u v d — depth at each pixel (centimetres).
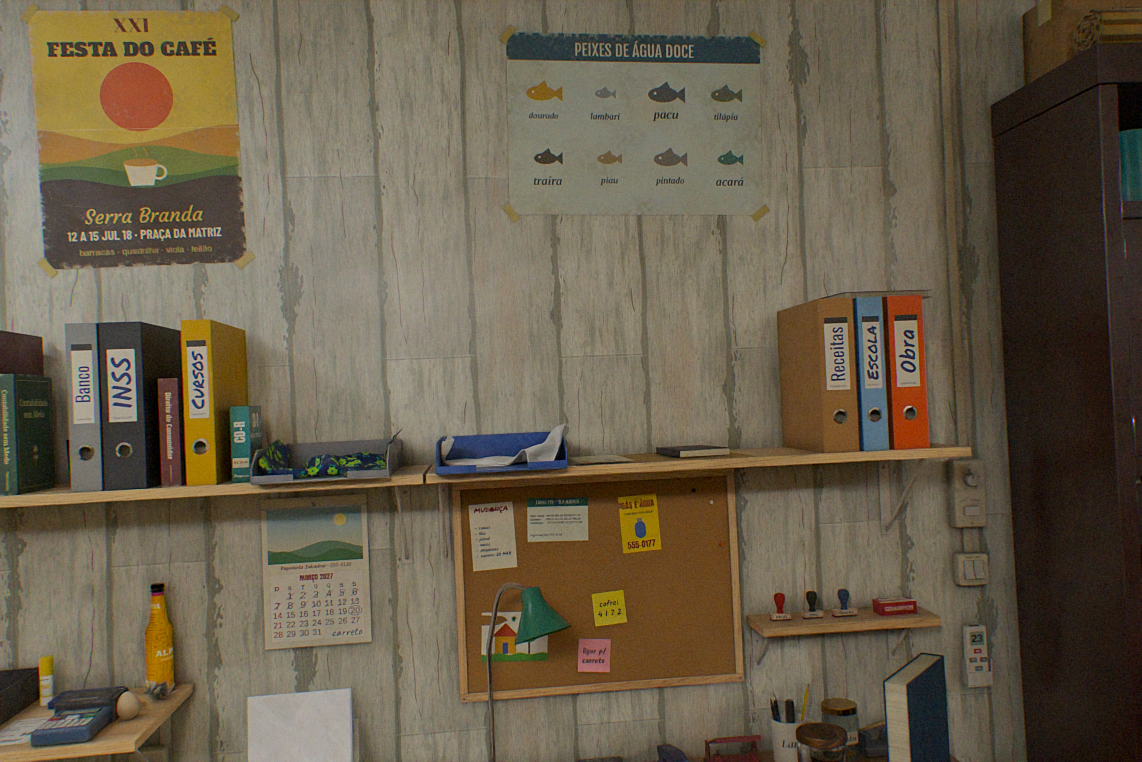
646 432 223.5
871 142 230.4
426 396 218.4
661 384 224.1
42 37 211.2
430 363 218.6
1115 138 195.0
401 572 217.1
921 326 200.4
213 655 212.6
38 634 209.0
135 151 212.7
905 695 183.6
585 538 220.2
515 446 219.9
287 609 213.4
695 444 224.7
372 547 216.5
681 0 226.2
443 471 184.3
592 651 219.9
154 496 183.1
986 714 230.7
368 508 216.6
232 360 200.9
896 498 229.5
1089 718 206.6
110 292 211.7
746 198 226.9
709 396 225.2
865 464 228.8
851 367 198.6
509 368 220.5
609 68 224.0
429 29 220.0
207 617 212.6
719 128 226.5
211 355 185.4
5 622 208.3
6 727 188.0
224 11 215.2
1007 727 231.2
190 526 212.6
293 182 216.2
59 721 179.7
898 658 228.8
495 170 221.0
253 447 191.9
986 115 233.5
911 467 230.0
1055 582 215.8
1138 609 193.6
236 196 214.7
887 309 199.7
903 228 230.9
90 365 183.1
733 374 225.9
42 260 210.2
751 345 226.5
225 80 215.0
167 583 211.8
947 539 230.6
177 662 211.8
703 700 223.7
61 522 209.8
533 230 221.6
